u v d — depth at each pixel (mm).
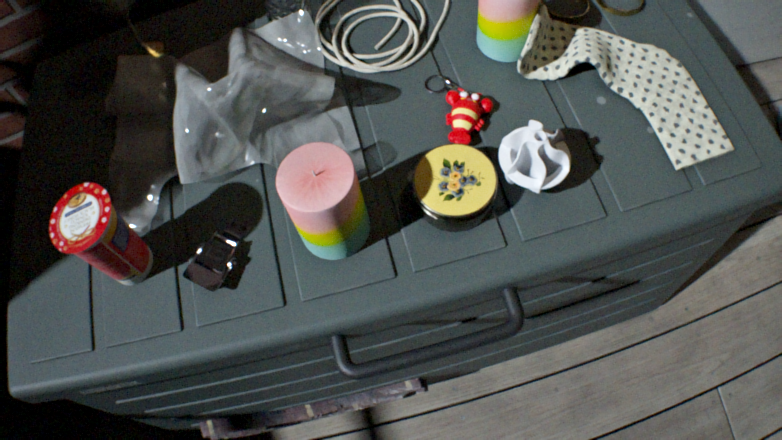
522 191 558
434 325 640
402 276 530
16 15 692
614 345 1024
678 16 663
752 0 1073
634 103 592
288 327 515
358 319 517
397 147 592
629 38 644
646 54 621
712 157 555
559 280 620
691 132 567
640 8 663
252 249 551
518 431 967
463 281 524
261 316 522
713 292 1049
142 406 678
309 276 534
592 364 1011
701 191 546
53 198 601
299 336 515
